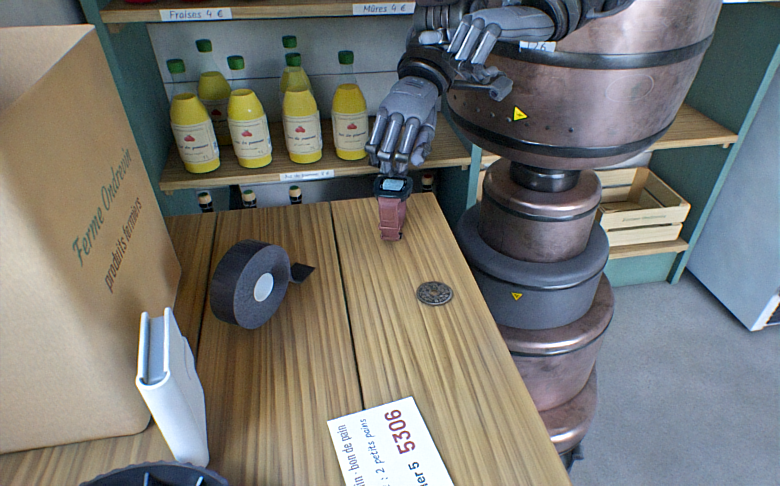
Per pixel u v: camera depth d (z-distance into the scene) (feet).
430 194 2.288
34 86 0.983
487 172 3.276
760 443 4.509
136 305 1.365
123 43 3.684
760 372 5.138
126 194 1.393
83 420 1.257
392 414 1.373
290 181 5.522
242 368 1.501
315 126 4.201
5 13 2.576
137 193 1.481
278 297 1.680
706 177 5.405
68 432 1.271
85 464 1.262
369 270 1.863
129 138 1.466
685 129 5.040
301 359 1.530
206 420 1.362
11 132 0.889
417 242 2.002
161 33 4.400
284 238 2.012
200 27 4.428
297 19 4.535
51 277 0.985
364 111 4.199
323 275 1.838
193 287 1.780
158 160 4.178
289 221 2.106
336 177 5.600
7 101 1.396
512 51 2.231
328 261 1.901
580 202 3.001
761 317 5.330
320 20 4.576
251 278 1.510
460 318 1.674
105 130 1.302
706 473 4.283
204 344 1.573
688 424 4.655
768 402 4.853
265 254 1.545
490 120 2.524
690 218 5.711
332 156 4.490
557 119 2.336
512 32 1.658
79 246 1.085
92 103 1.243
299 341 1.587
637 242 5.733
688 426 4.638
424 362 1.527
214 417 1.370
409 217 2.140
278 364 1.514
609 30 2.063
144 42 4.205
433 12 1.981
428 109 1.823
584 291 3.299
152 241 1.561
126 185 1.401
